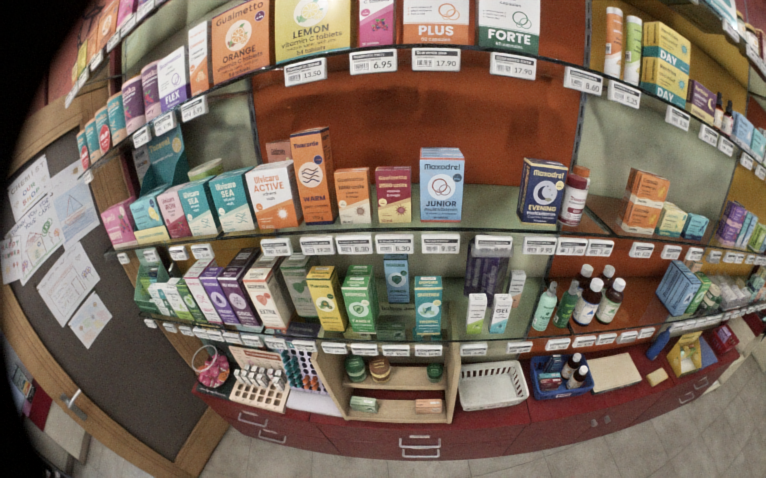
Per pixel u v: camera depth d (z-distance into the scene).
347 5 0.249
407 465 1.272
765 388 1.102
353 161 0.627
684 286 0.629
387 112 0.557
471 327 0.653
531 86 0.514
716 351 1.009
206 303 0.601
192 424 0.998
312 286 0.568
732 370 1.184
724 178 0.583
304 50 0.287
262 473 1.100
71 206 0.302
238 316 0.627
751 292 0.674
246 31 0.245
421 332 0.660
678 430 1.195
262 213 0.453
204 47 0.238
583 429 1.087
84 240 0.399
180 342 0.965
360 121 0.566
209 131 0.520
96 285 0.481
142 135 0.276
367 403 0.873
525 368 1.097
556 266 0.834
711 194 0.633
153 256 0.456
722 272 0.872
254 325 0.646
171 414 0.860
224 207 0.440
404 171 0.424
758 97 0.293
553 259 0.817
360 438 0.998
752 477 0.551
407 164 0.638
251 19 0.233
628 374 0.985
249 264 0.606
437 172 0.428
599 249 0.480
